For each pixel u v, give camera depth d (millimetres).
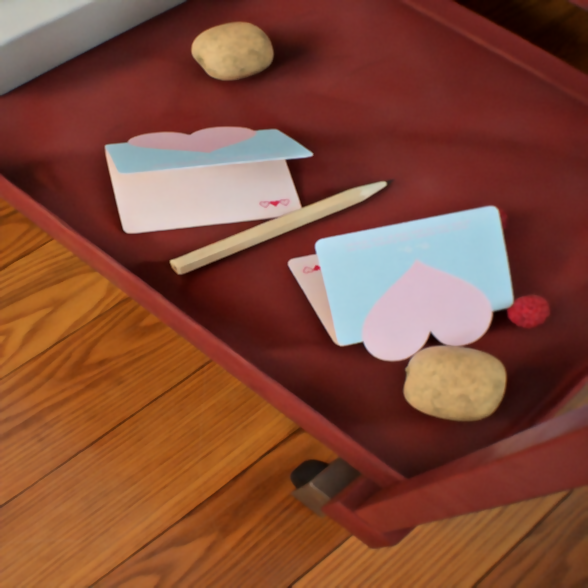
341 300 430
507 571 504
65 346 575
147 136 515
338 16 597
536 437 232
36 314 588
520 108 556
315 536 512
